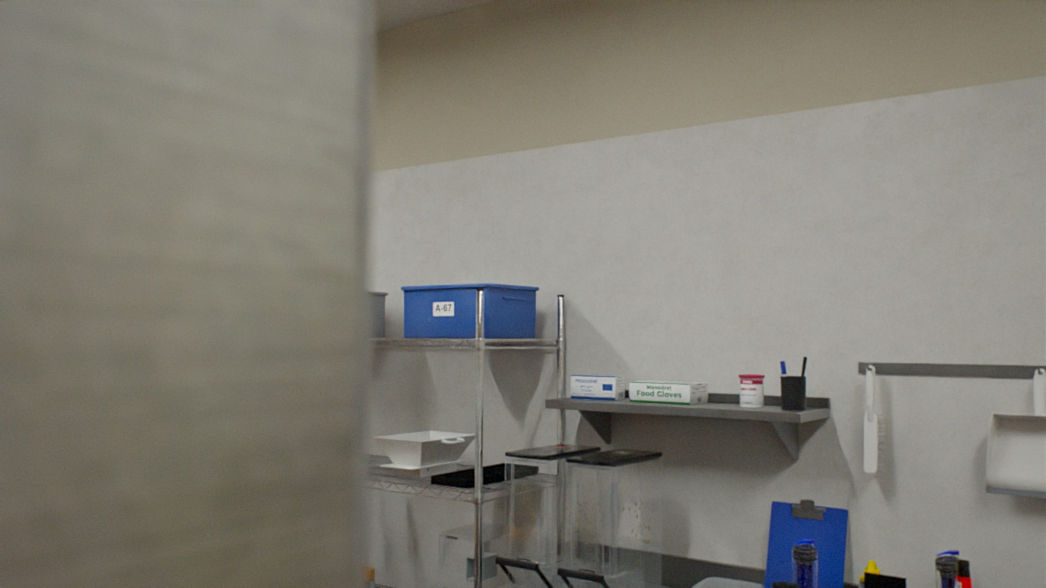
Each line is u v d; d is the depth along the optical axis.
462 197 3.598
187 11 0.239
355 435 0.283
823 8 2.793
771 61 2.883
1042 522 2.396
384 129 3.869
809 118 2.801
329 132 0.277
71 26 0.214
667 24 3.103
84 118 0.216
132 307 0.225
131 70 0.226
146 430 0.227
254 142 0.255
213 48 0.245
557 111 3.353
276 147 0.261
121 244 0.223
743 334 2.897
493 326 3.021
